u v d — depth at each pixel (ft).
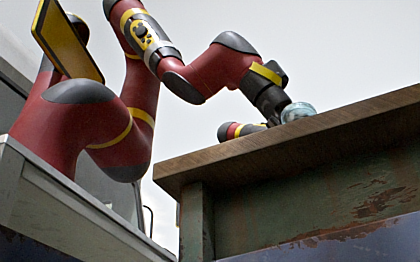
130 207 8.949
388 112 1.690
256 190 1.983
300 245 1.100
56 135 2.402
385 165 1.838
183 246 1.794
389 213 1.727
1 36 6.523
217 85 2.879
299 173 1.955
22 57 6.829
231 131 4.416
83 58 3.107
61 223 2.113
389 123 1.753
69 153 2.470
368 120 1.717
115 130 2.784
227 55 2.781
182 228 1.840
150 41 2.969
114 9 3.224
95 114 2.616
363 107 1.725
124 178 3.164
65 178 1.842
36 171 1.683
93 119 2.611
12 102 6.934
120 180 3.186
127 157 3.015
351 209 1.788
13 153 1.578
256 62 2.793
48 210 1.991
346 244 1.063
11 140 1.581
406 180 1.774
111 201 9.383
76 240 2.295
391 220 1.057
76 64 2.983
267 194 1.953
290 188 1.931
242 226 1.912
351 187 1.837
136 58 3.704
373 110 1.703
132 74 3.643
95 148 2.838
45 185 1.717
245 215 1.935
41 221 2.071
